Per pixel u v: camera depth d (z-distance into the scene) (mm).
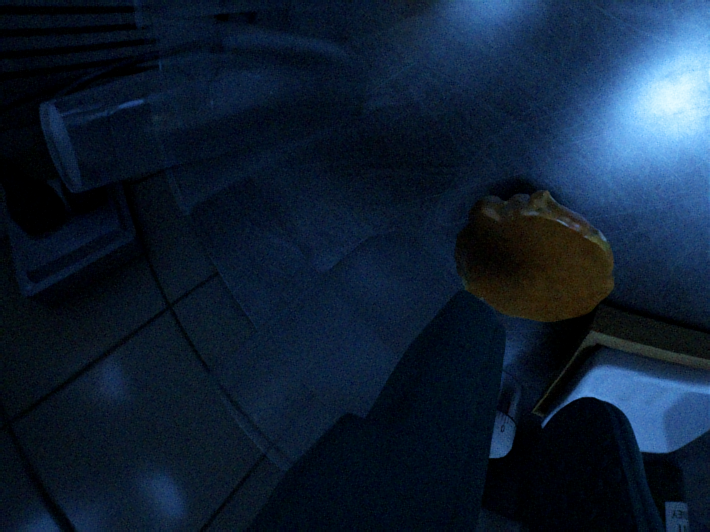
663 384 87
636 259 123
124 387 58
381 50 129
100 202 74
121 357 66
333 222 201
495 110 121
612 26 88
